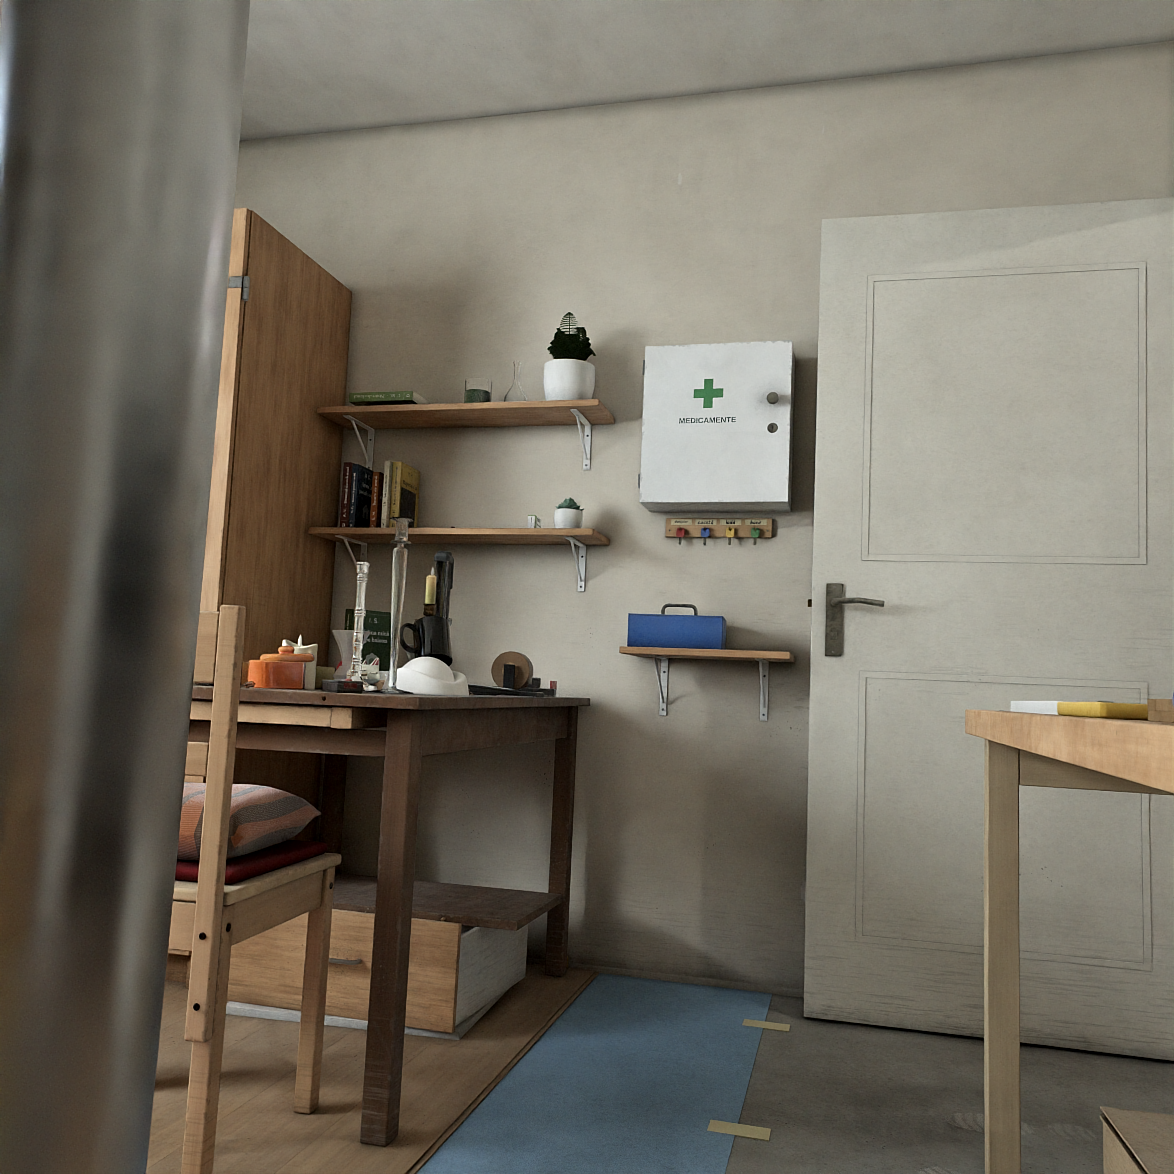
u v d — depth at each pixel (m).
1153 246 2.533
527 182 3.158
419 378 3.182
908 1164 1.774
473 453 3.111
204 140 0.146
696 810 2.836
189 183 0.144
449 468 3.126
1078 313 2.554
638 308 3.027
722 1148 1.794
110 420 0.135
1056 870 2.437
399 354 3.208
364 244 3.278
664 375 2.826
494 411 2.928
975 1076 2.207
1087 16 2.650
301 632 3.002
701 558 2.904
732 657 2.649
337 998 2.325
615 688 2.928
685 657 2.806
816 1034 2.426
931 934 2.481
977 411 2.582
